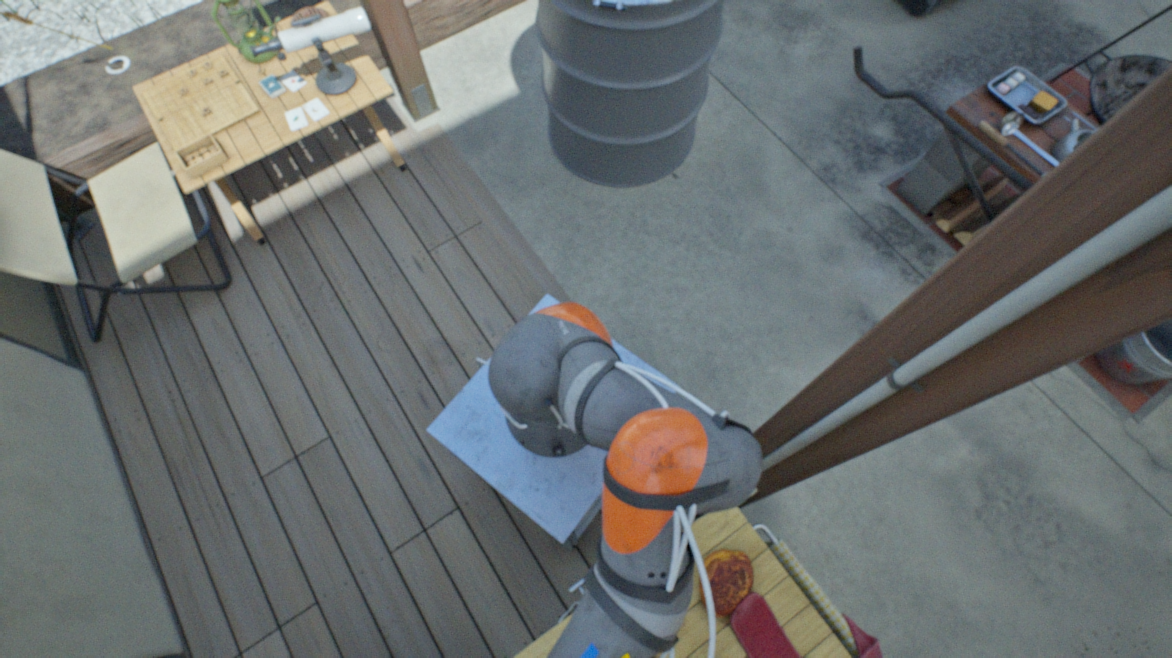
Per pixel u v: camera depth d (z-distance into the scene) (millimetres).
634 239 2343
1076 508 1912
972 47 2718
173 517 1941
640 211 2394
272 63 2172
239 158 2001
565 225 2374
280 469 1998
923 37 2748
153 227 2068
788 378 2103
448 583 1848
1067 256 414
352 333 2192
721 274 2274
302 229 2377
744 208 2391
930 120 2554
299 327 2206
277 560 1883
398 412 2069
